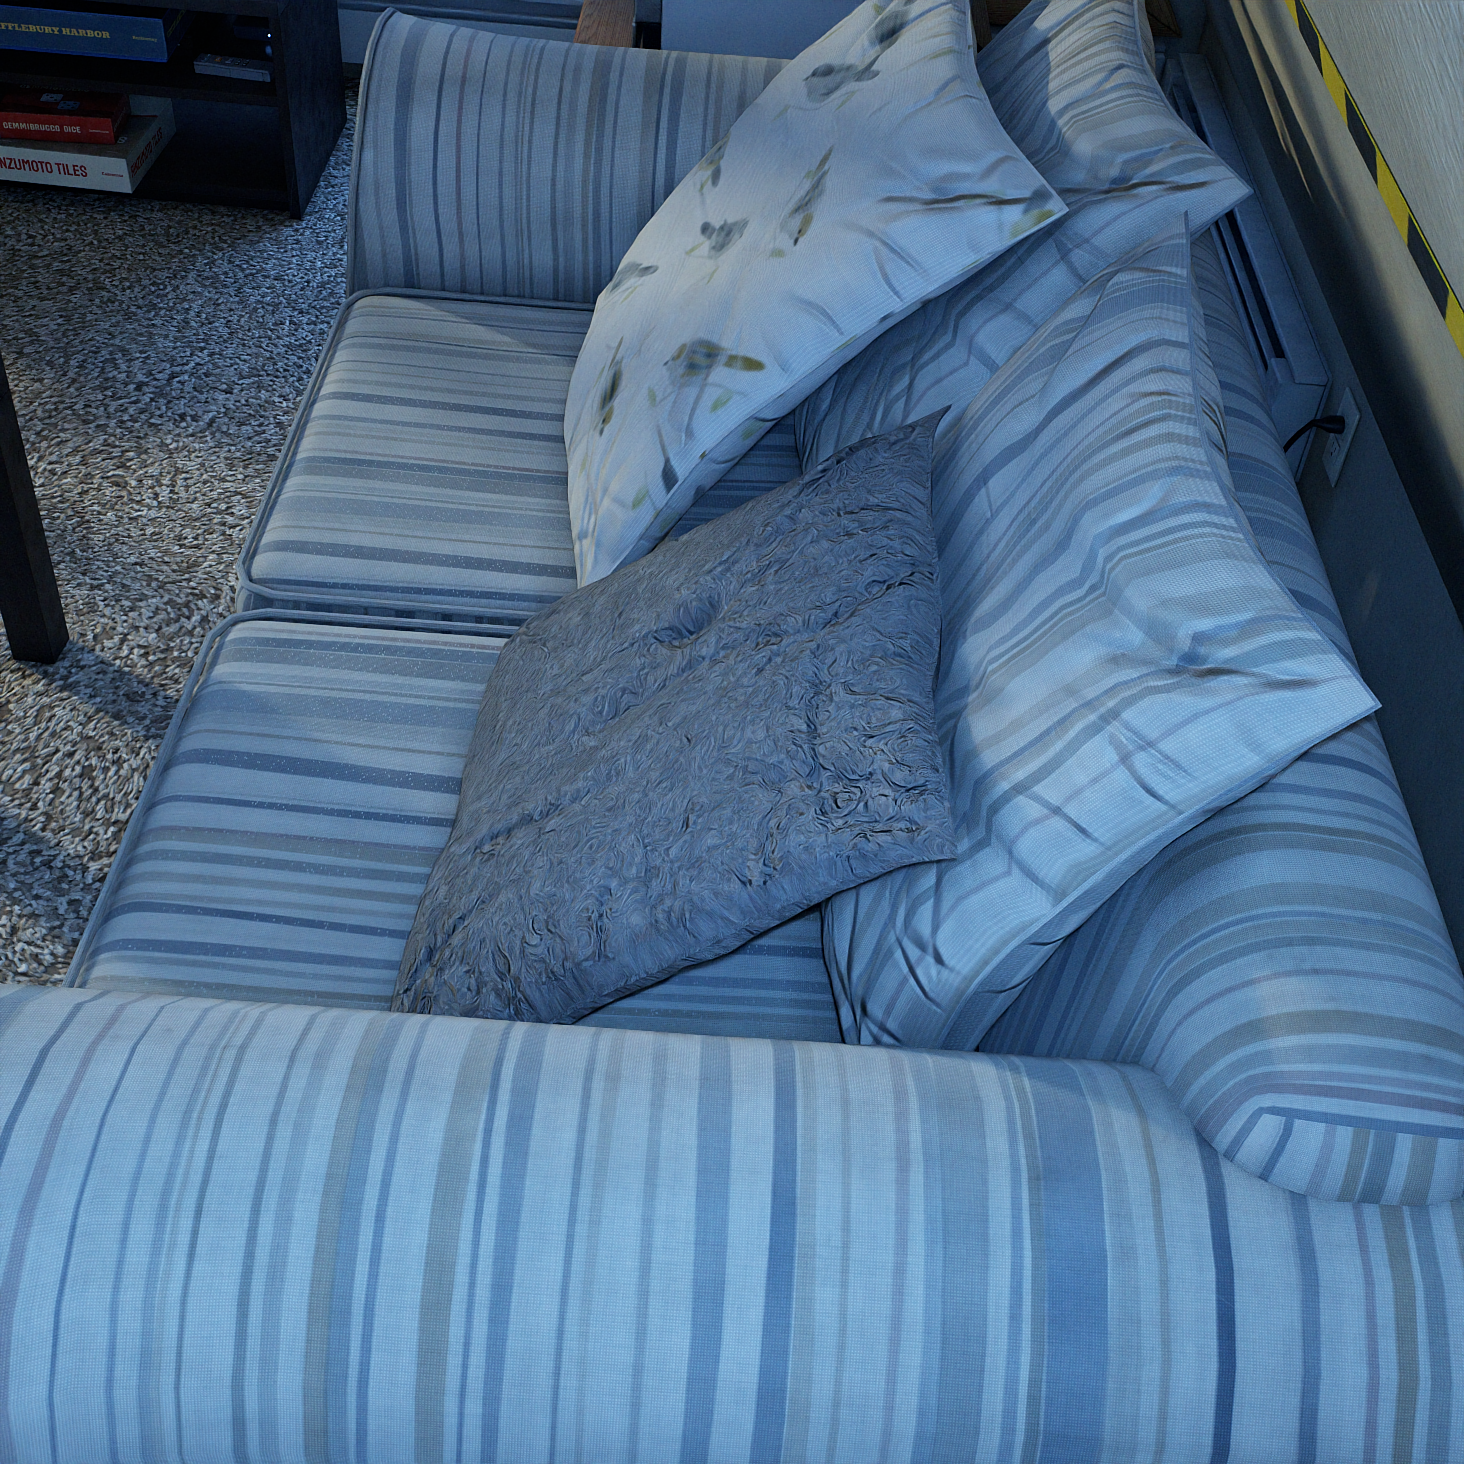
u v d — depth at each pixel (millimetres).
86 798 1998
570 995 1125
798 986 1292
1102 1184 923
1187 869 1047
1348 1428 890
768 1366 885
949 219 1364
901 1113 950
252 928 1307
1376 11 621
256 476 2473
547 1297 886
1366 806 1063
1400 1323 897
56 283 2818
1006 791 1032
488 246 1983
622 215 1942
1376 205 942
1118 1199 919
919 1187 917
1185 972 1005
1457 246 637
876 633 1130
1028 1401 887
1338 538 2397
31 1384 867
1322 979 957
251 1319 879
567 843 1151
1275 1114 923
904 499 1228
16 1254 871
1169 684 966
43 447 2489
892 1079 977
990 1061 1010
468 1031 994
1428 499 1625
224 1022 980
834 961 1209
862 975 1151
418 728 1478
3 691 2118
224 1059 946
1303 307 2612
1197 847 1051
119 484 2438
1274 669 938
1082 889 1017
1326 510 2453
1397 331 1159
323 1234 889
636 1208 903
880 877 1133
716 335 1498
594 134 1912
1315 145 1314
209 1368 878
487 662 1540
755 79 1943
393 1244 889
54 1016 978
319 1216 891
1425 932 1000
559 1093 946
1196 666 965
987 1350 886
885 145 1456
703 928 1074
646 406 1541
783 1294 890
